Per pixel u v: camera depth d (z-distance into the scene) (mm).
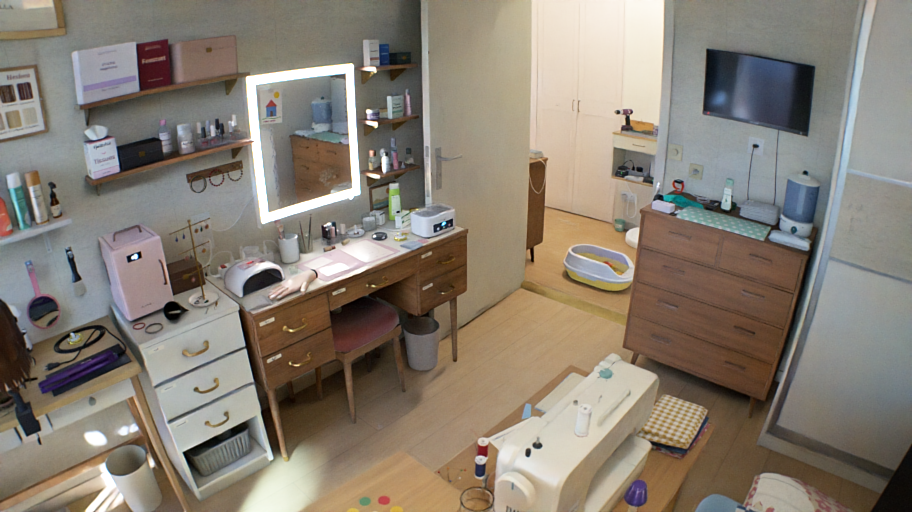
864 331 1658
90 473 1829
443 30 2425
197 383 1731
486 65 2753
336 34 2230
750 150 2326
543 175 3789
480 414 2465
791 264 1937
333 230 2367
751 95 2141
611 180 4682
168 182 1863
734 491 1879
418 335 2689
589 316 3289
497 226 3227
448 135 2657
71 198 1578
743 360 2213
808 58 1968
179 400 1688
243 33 1907
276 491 1989
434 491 928
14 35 1269
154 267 1664
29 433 1216
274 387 1948
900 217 1464
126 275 1587
